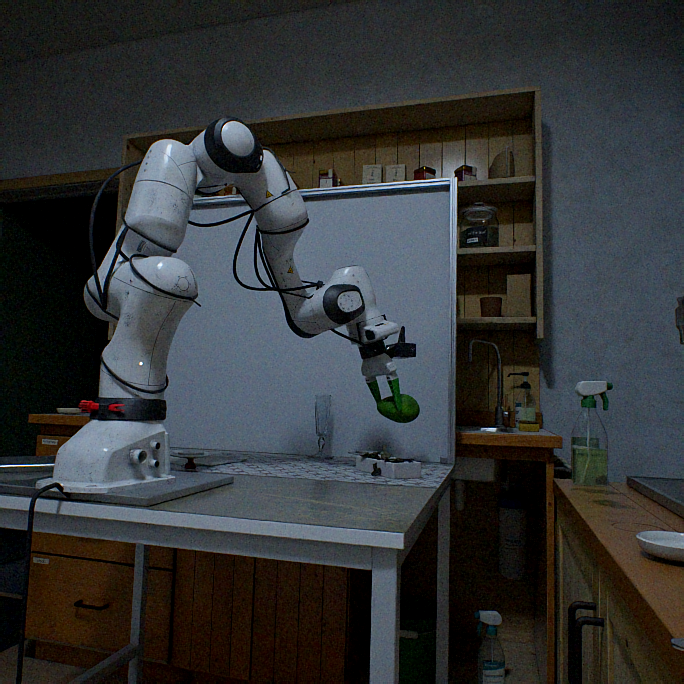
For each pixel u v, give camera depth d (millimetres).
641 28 2183
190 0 2563
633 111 2159
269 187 1146
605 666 755
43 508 836
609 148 2169
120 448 876
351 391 1653
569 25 2261
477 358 2208
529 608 2066
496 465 1719
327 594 1709
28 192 2989
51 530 840
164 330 957
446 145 2333
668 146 2111
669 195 2093
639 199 2120
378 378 1635
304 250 1741
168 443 969
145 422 939
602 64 2209
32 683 1868
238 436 1735
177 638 1828
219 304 1801
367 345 1292
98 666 1561
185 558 1850
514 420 2144
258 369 1741
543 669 1650
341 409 1656
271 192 1148
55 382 3534
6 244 3194
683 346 2028
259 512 790
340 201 1726
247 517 753
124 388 936
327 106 2519
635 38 2185
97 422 914
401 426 1603
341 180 2374
